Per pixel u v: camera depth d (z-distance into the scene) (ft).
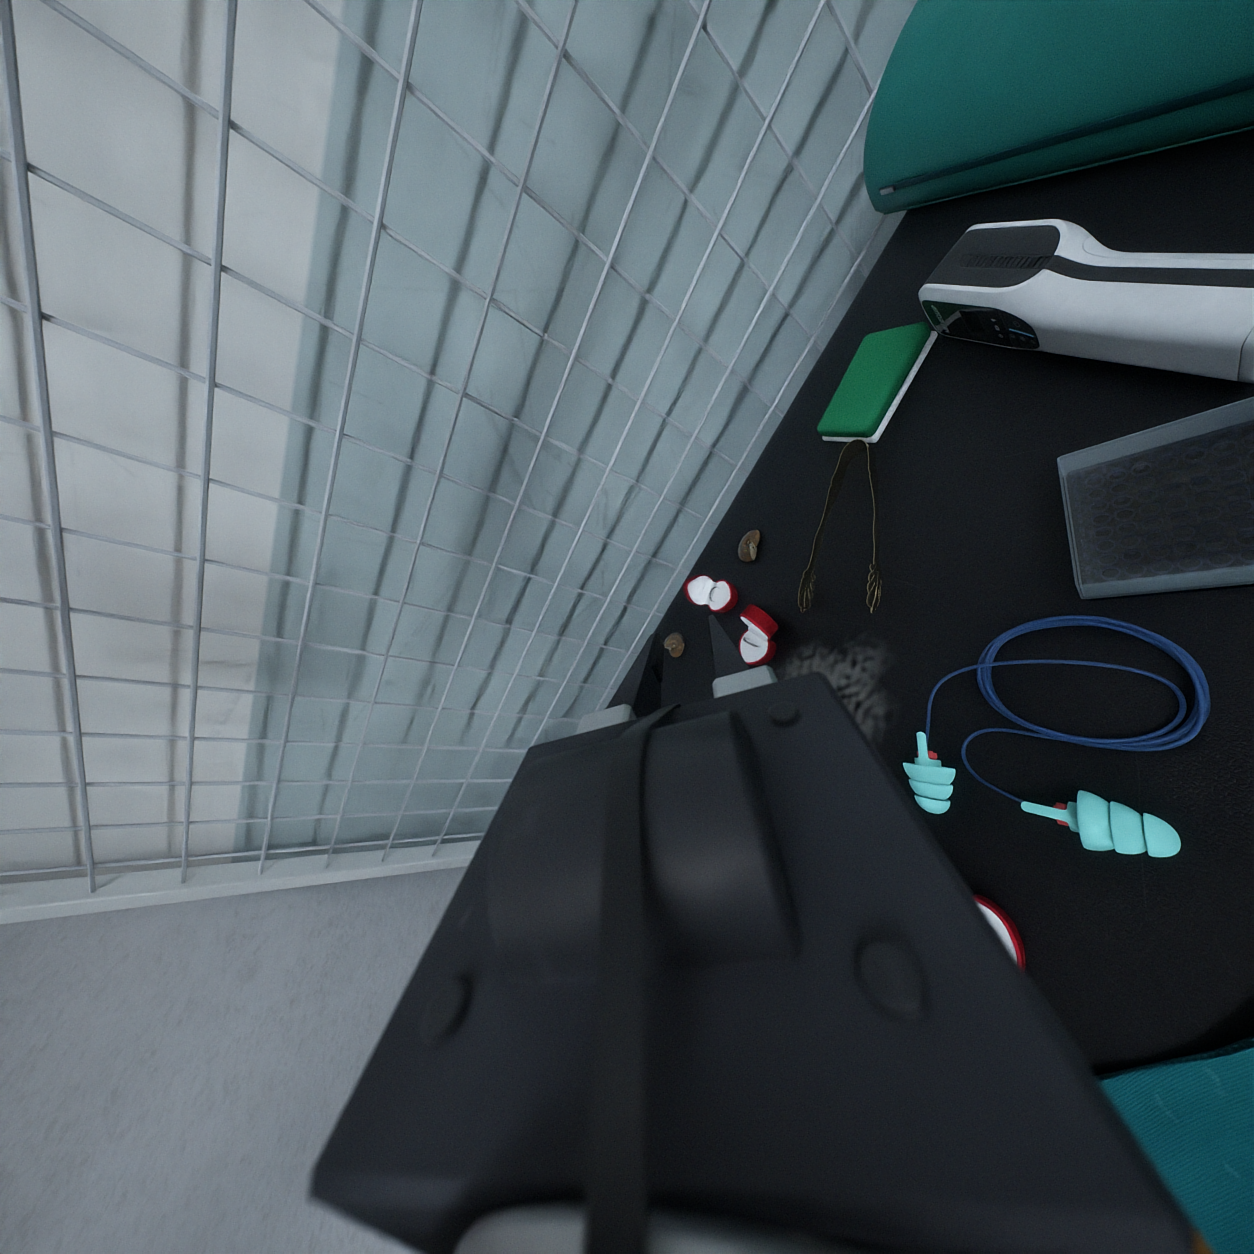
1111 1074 0.614
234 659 1.810
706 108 1.380
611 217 1.446
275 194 1.146
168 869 2.151
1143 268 0.697
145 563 1.501
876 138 1.249
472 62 1.146
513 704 2.609
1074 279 0.772
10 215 1.014
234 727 1.989
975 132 1.026
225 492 1.473
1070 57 0.833
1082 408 0.851
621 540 2.220
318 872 2.449
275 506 1.552
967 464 1.011
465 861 2.961
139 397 1.265
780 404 2.118
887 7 1.408
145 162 1.043
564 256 1.458
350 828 2.686
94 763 1.836
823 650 1.221
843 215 1.726
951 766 0.887
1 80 0.918
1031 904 0.738
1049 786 0.756
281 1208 1.767
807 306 1.885
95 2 0.909
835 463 1.348
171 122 1.025
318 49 1.045
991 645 0.858
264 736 2.077
